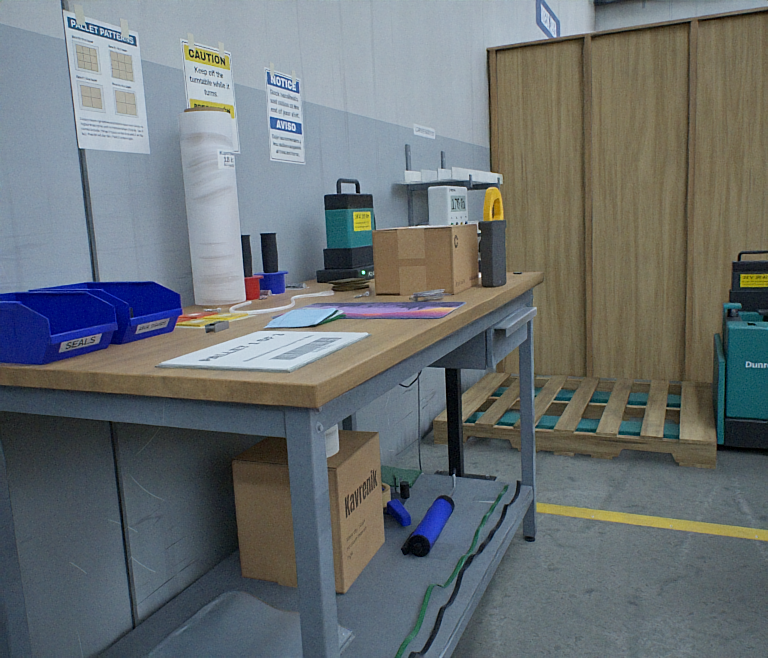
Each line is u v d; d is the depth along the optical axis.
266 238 1.951
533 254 4.498
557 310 4.494
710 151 3.998
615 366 4.404
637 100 4.108
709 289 4.115
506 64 4.375
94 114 1.510
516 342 2.015
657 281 4.224
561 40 4.203
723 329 3.184
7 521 1.243
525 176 4.439
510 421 3.368
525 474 2.281
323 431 0.952
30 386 1.080
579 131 4.265
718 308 4.112
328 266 2.216
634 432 3.123
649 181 4.152
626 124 4.153
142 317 1.253
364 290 1.941
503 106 4.424
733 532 2.294
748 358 2.936
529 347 2.208
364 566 1.799
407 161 3.161
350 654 1.449
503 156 4.475
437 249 1.713
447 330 1.340
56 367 1.065
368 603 1.637
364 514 1.796
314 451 0.929
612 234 4.284
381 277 1.780
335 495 1.642
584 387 3.775
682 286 4.172
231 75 1.957
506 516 2.062
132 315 1.343
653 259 4.213
